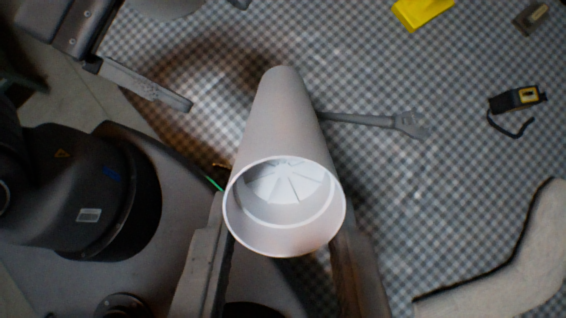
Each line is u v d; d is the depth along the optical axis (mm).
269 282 359
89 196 287
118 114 1432
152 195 361
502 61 577
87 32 184
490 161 554
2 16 1551
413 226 547
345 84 587
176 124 594
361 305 97
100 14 185
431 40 589
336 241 124
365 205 557
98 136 393
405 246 544
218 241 118
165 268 367
